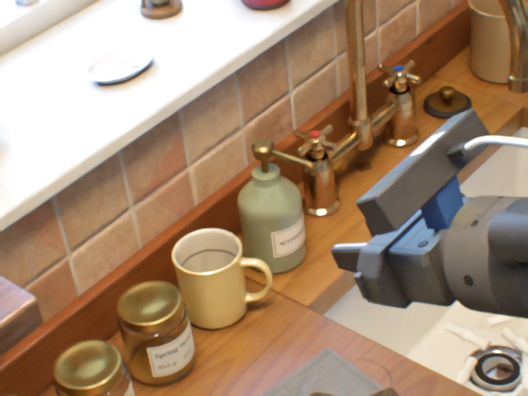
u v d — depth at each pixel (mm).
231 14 1383
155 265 1317
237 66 1306
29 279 1184
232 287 1261
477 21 1613
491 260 756
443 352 1590
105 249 1265
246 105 1380
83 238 1229
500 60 1627
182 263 1297
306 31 1426
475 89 1652
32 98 1266
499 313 785
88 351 1147
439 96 1629
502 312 779
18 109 1250
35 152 1176
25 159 1167
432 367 1568
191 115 1303
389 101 1516
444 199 800
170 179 1316
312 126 1482
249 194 1314
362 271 841
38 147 1183
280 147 1448
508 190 1681
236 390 1213
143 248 1309
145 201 1293
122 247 1288
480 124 823
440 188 792
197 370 1244
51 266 1205
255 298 1294
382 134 1571
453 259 783
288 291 1334
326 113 1503
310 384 1208
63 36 1380
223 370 1240
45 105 1251
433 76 1694
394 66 1507
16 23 1362
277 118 1443
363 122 1452
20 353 1188
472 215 784
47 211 1170
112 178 1233
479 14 1599
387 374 1210
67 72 1306
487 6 1673
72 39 1371
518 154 1663
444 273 810
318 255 1382
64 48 1355
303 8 1377
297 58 1431
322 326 1280
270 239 1324
